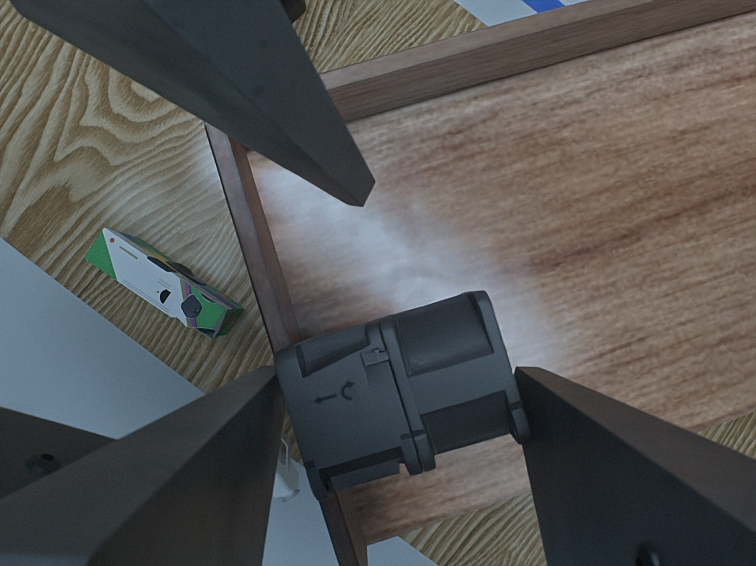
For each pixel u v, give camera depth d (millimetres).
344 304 265
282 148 89
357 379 121
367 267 266
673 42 278
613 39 264
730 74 279
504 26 226
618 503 78
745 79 279
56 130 449
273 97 71
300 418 122
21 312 444
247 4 60
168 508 62
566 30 235
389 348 121
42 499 56
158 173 451
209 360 448
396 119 269
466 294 135
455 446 134
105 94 452
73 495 57
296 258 265
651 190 274
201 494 73
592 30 244
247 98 67
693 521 59
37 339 443
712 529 55
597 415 91
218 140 219
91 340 446
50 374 443
